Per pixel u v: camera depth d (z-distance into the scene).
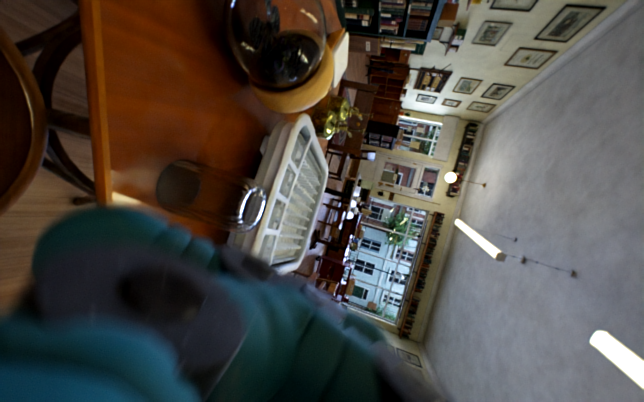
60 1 0.637
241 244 0.362
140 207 0.235
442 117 7.335
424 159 7.391
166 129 0.239
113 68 0.183
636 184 2.446
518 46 4.169
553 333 2.902
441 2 2.170
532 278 3.487
